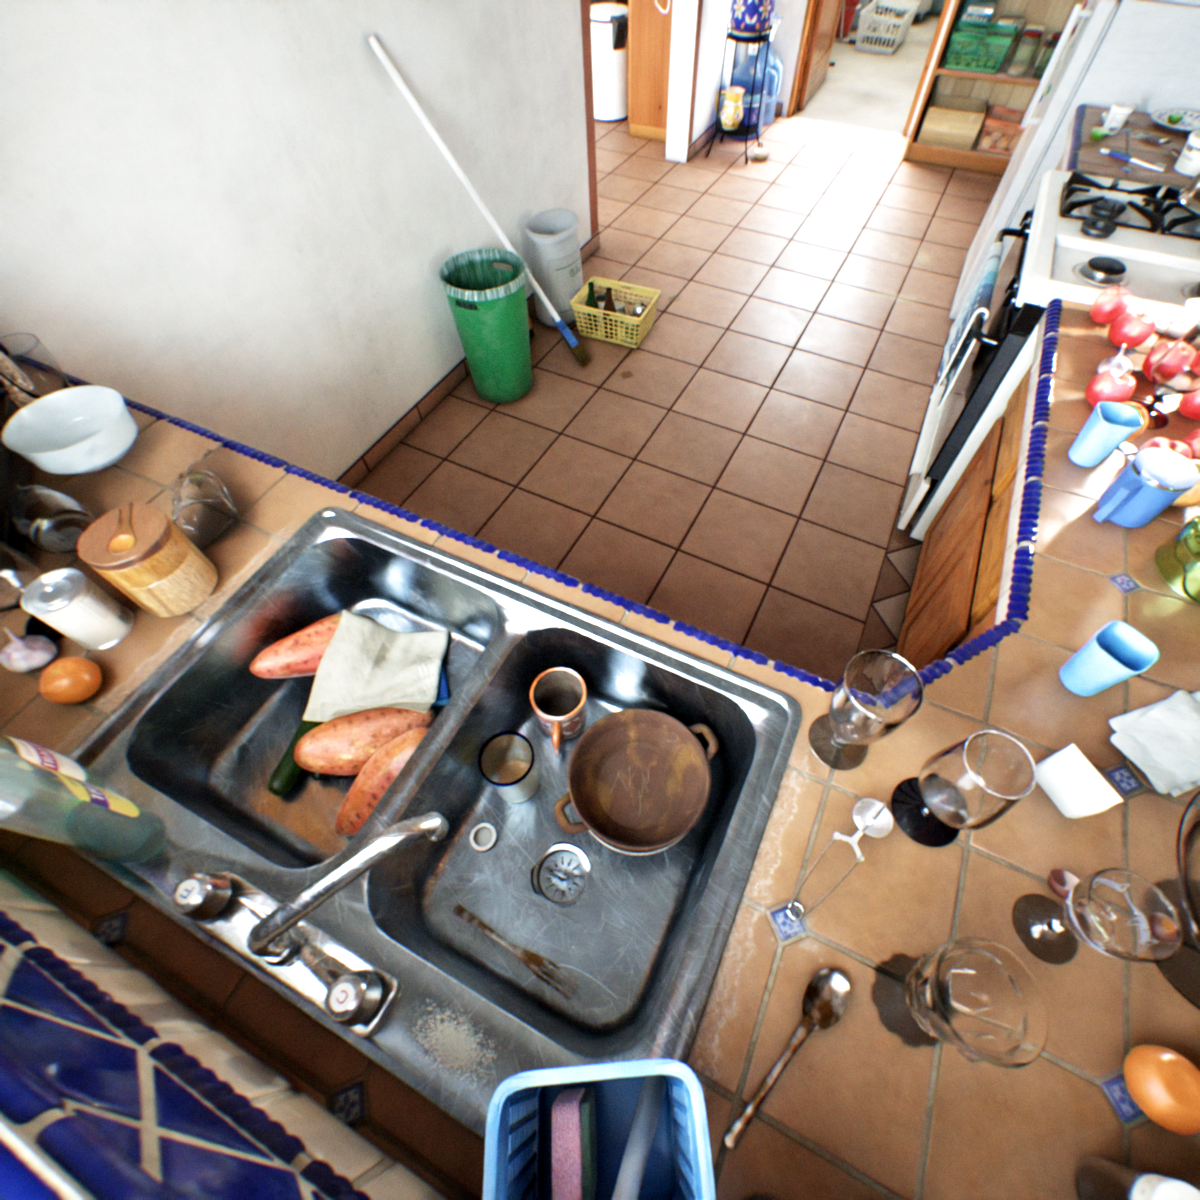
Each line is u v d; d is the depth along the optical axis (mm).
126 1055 465
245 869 691
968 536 1413
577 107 2727
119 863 695
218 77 1419
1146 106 2098
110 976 578
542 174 2672
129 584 821
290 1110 526
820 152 4135
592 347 2823
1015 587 919
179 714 851
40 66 1150
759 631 1936
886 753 769
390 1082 584
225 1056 555
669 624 881
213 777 909
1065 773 700
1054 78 2399
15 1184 316
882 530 2175
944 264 3258
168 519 838
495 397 2566
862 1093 577
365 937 652
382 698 952
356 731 862
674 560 2101
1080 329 1308
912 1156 552
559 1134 485
